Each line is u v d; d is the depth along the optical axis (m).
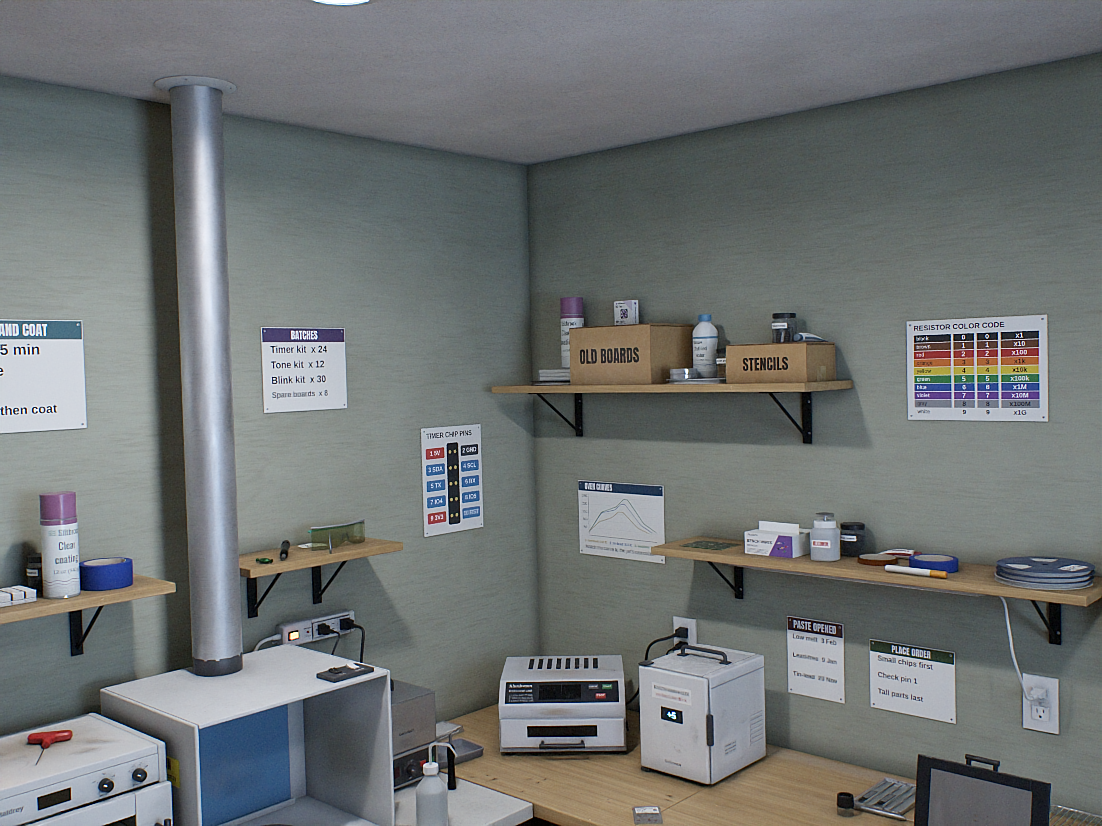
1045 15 1.908
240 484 2.501
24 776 1.797
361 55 2.039
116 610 2.285
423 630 2.913
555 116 2.579
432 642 2.937
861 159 2.496
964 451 2.367
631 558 2.996
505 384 3.138
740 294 2.728
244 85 2.228
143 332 2.325
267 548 2.555
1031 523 2.279
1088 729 2.222
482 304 3.068
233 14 1.787
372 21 1.842
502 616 3.134
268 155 2.550
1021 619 2.302
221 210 2.215
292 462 2.604
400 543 2.606
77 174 2.218
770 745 2.700
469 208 3.029
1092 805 2.224
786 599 2.680
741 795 2.394
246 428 2.511
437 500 2.943
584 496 3.100
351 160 2.728
